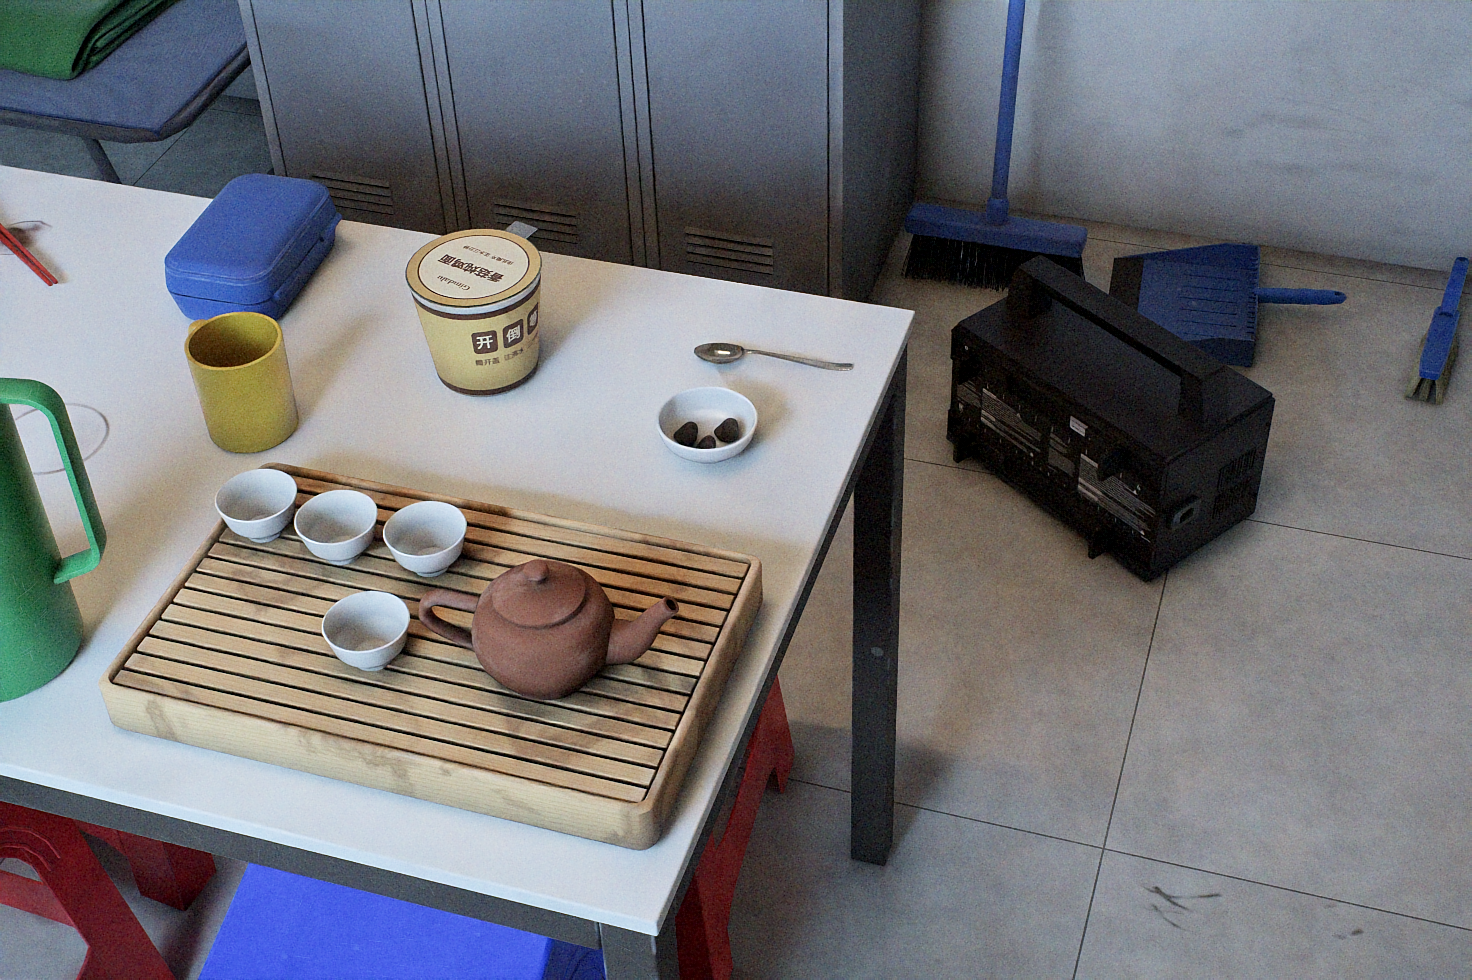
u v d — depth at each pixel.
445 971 1.643
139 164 3.447
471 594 1.500
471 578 1.508
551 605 1.370
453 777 1.368
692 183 2.858
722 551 1.517
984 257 3.047
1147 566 2.590
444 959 1.652
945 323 3.034
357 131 2.985
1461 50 2.862
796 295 1.837
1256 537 2.659
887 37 2.883
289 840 1.388
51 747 1.450
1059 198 3.220
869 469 1.893
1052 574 2.619
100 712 1.474
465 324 1.673
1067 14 3.012
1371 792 2.330
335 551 1.494
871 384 1.736
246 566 1.526
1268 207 3.116
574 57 2.782
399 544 1.515
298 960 1.656
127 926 2.068
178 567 1.589
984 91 3.138
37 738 1.457
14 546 1.416
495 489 1.648
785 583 1.554
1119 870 2.257
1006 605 2.578
